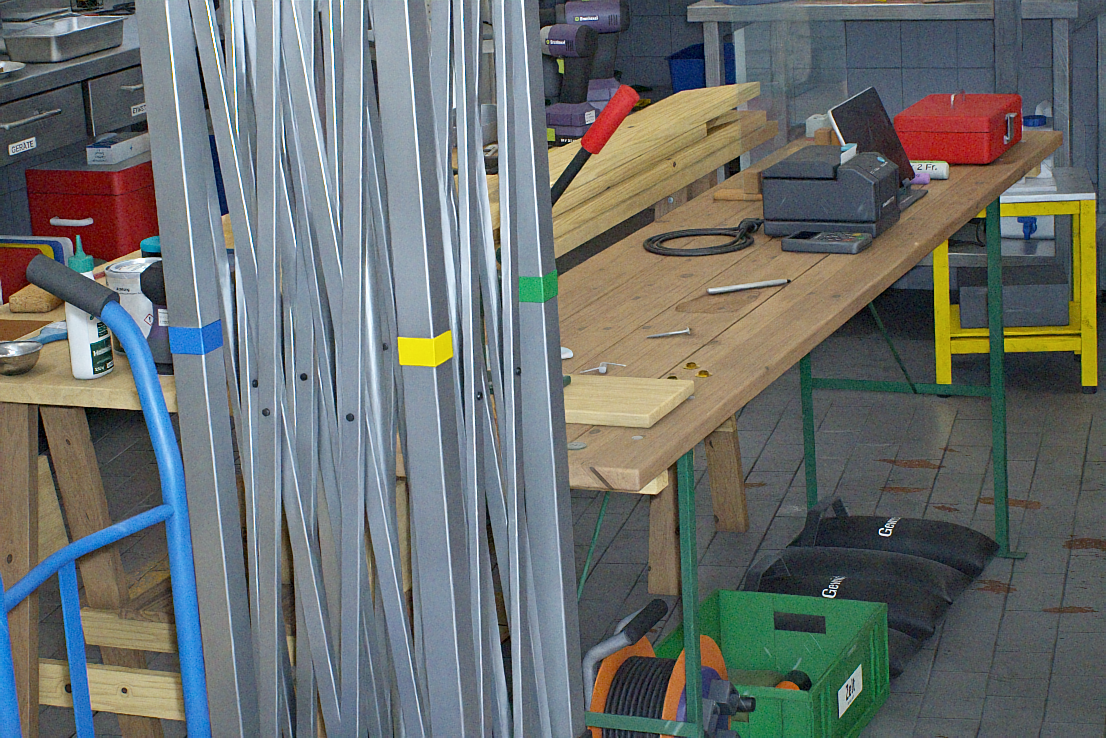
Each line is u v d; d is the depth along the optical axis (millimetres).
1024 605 4613
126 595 4041
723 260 3994
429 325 2554
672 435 3087
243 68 2731
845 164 4070
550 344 2823
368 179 2722
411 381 2579
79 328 3388
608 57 5015
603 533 5156
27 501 3789
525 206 2779
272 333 2639
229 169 2625
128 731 4153
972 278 5999
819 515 4725
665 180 4508
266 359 2650
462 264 2644
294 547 2716
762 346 3468
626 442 3071
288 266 2786
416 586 2878
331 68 2635
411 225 2532
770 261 3966
